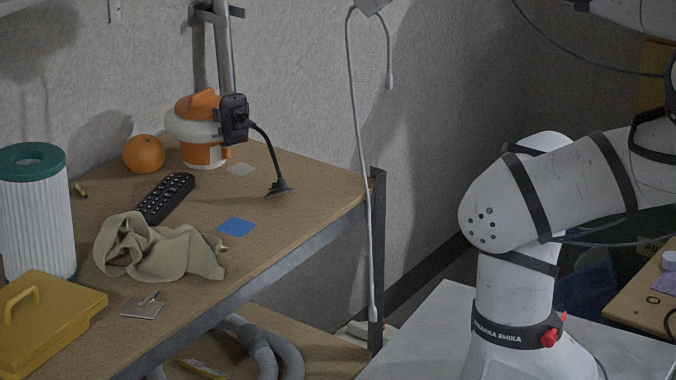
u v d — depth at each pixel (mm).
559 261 3576
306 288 2947
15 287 1784
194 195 2124
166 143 2295
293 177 2181
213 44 2410
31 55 2036
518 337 1830
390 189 3150
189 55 2361
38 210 1792
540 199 1680
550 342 1820
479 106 3434
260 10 2503
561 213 1687
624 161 1629
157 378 2224
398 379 1949
